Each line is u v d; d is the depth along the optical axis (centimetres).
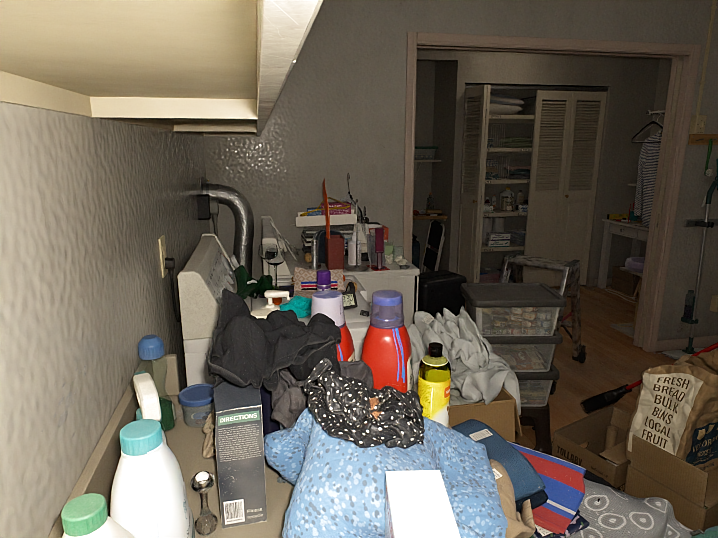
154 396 73.1
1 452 54.4
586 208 525.7
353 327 162.8
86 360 81.4
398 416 67.3
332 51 281.4
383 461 63.0
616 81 495.5
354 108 291.0
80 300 80.0
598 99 499.6
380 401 70.0
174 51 44.9
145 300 124.0
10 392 56.9
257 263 301.0
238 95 84.8
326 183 297.9
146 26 35.4
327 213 233.0
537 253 526.7
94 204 89.1
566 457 200.0
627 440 183.9
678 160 339.7
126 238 109.2
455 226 497.9
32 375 62.5
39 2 29.5
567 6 301.5
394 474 54.8
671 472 168.1
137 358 113.7
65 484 70.9
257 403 75.9
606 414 221.8
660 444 173.4
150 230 133.4
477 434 116.7
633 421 181.1
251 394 78.6
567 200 518.8
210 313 151.7
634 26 312.6
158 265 141.6
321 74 283.1
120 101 87.9
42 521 63.3
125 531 49.7
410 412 68.4
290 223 299.3
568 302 489.9
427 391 95.4
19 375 59.2
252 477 77.7
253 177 288.9
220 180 285.8
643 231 474.9
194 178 231.0
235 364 75.8
